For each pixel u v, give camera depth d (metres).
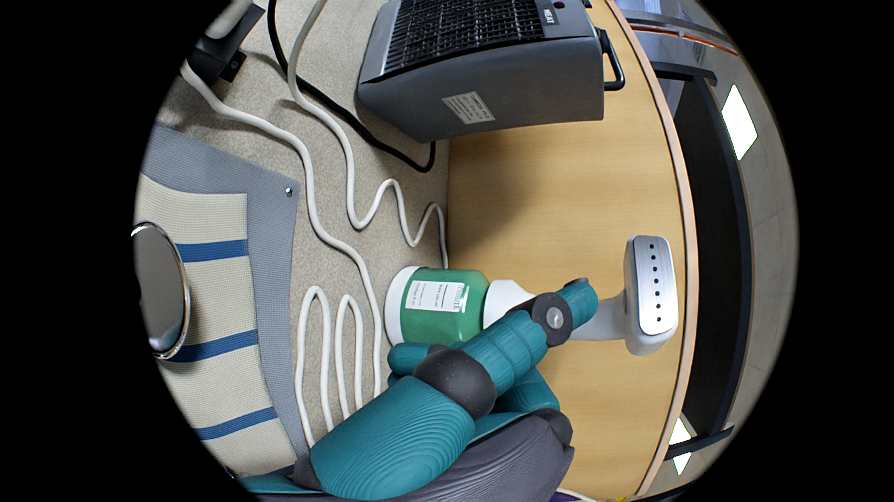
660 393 0.294
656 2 2.062
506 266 0.416
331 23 0.211
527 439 0.055
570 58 0.189
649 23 0.408
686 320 0.299
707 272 0.494
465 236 0.448
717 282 0.431
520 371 0.073
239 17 0.074
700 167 0.497
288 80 0.165
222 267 0.132
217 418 0.094
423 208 0.392
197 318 0.106
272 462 0.122
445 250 0.432
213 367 0.109
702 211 0.519
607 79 0.398
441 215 0.426
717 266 0.436
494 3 0.229
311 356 0.205
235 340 0.133
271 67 0.160
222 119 0.128
